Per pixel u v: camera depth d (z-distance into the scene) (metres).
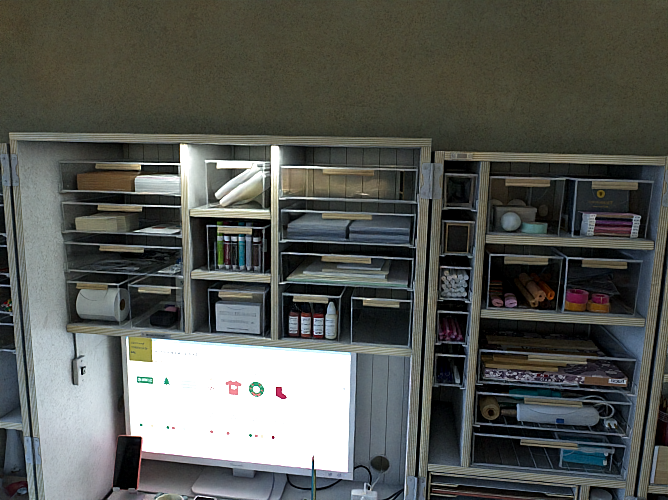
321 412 1.617
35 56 1.758
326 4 1.607
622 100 1.537
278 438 1.650
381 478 1.761
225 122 1.706
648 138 1.543
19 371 1.342
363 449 1.754
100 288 1.425
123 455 1.637
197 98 1.706
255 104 1.684
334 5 1.604
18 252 1.289
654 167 1.107
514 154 1.097
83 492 1.564
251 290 1.430
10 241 1.287
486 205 1.121
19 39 1.757
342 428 1.616
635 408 1.146
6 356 1.404
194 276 1.383
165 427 1.699
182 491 1.699
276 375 1.618
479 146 1.612
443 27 1.572
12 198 1.275
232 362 1.631
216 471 1.787
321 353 1.587
